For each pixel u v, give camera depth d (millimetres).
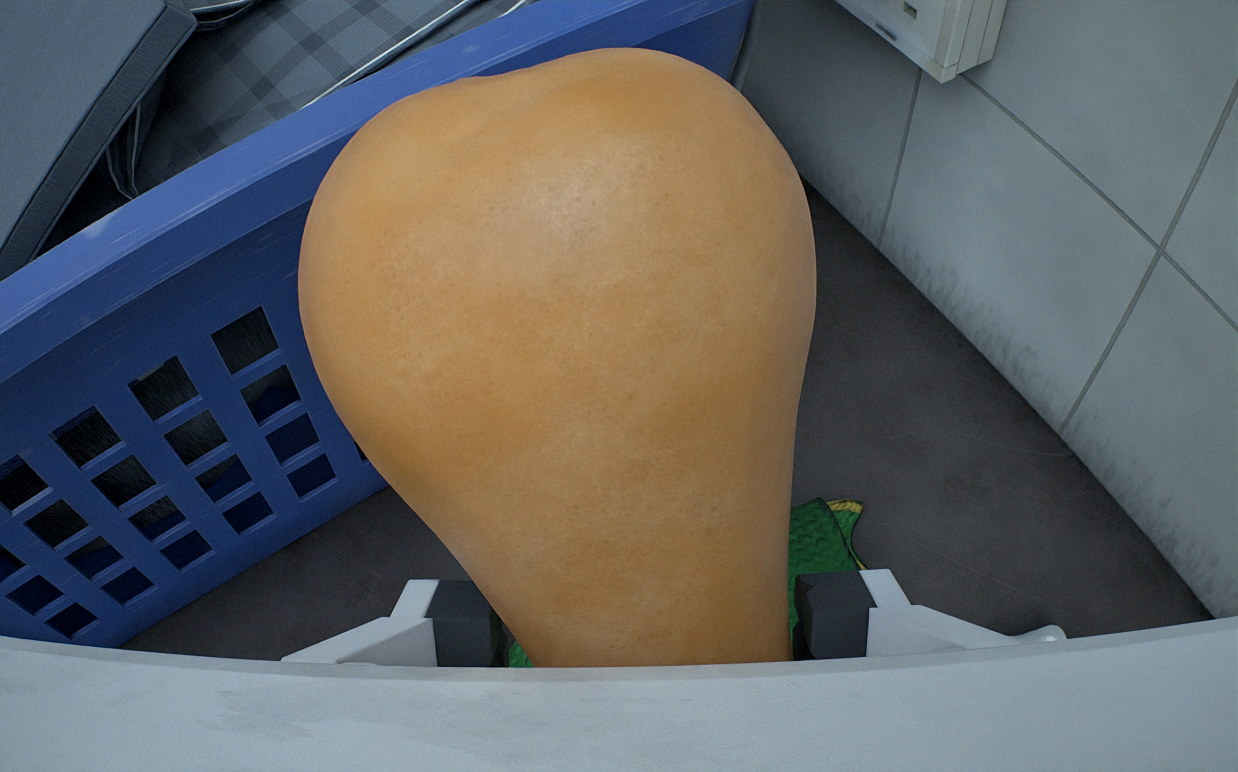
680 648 132
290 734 97
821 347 563
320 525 511
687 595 129
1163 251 400
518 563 126
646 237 109
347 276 116
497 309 109
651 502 121
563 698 105
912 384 549
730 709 101
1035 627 473
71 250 256
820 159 604
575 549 123
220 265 310
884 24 437
